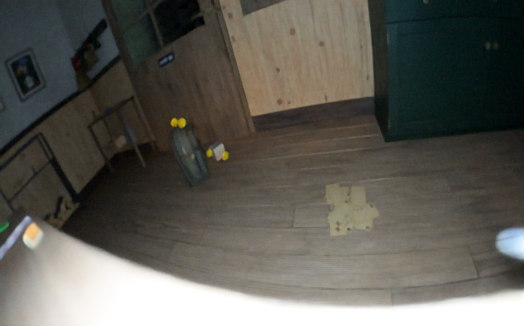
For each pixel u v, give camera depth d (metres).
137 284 0.130
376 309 0.639
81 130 2.466
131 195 2.022
